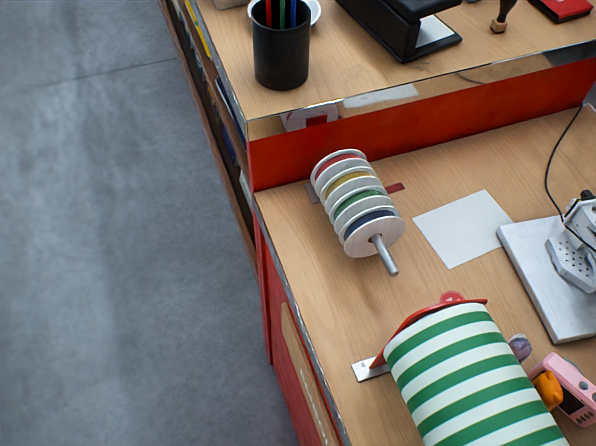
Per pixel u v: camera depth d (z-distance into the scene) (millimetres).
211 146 1428
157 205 1748
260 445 1318
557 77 866
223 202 1758
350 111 759
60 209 1734
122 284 1577
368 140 830
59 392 1390
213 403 1377
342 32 821
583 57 843
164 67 2153
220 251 1647
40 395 1385
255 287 1575
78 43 2237
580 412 608
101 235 1677
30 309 1526
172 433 1333
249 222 1323
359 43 805
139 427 1341
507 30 828
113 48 2220
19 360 1438
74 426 1340
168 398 1383
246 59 781
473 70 778
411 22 720
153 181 1807
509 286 736
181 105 2025
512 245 754
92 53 2199
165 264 1618
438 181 844
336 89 745
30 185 1791
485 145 891
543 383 553
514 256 746
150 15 2357
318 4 825
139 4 2404
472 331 499
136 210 1735
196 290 1567
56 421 1347
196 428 1341
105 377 1414
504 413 454
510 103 879
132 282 1581
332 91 742
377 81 755
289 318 846
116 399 1381
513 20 843
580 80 895
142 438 1325
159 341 1474
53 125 1956
